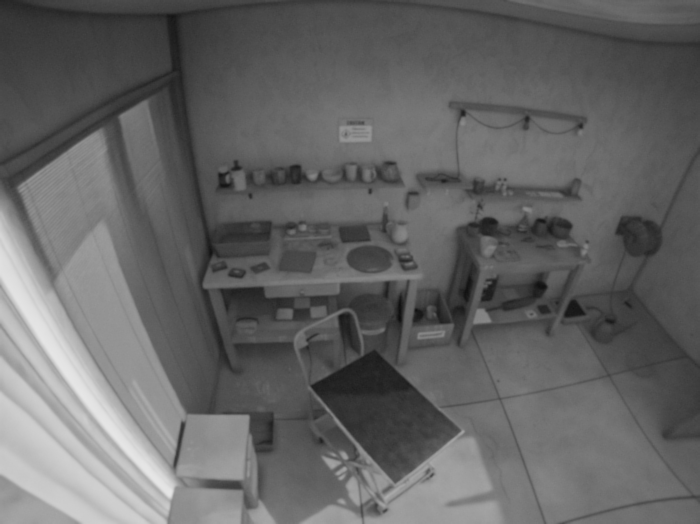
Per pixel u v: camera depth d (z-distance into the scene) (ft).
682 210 9.065
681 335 9.201
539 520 5.884
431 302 10.800
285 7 6.183
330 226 8.777
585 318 10.410
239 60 6.728
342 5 6.246
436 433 5.661
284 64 6.876
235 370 9.088
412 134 7.964
